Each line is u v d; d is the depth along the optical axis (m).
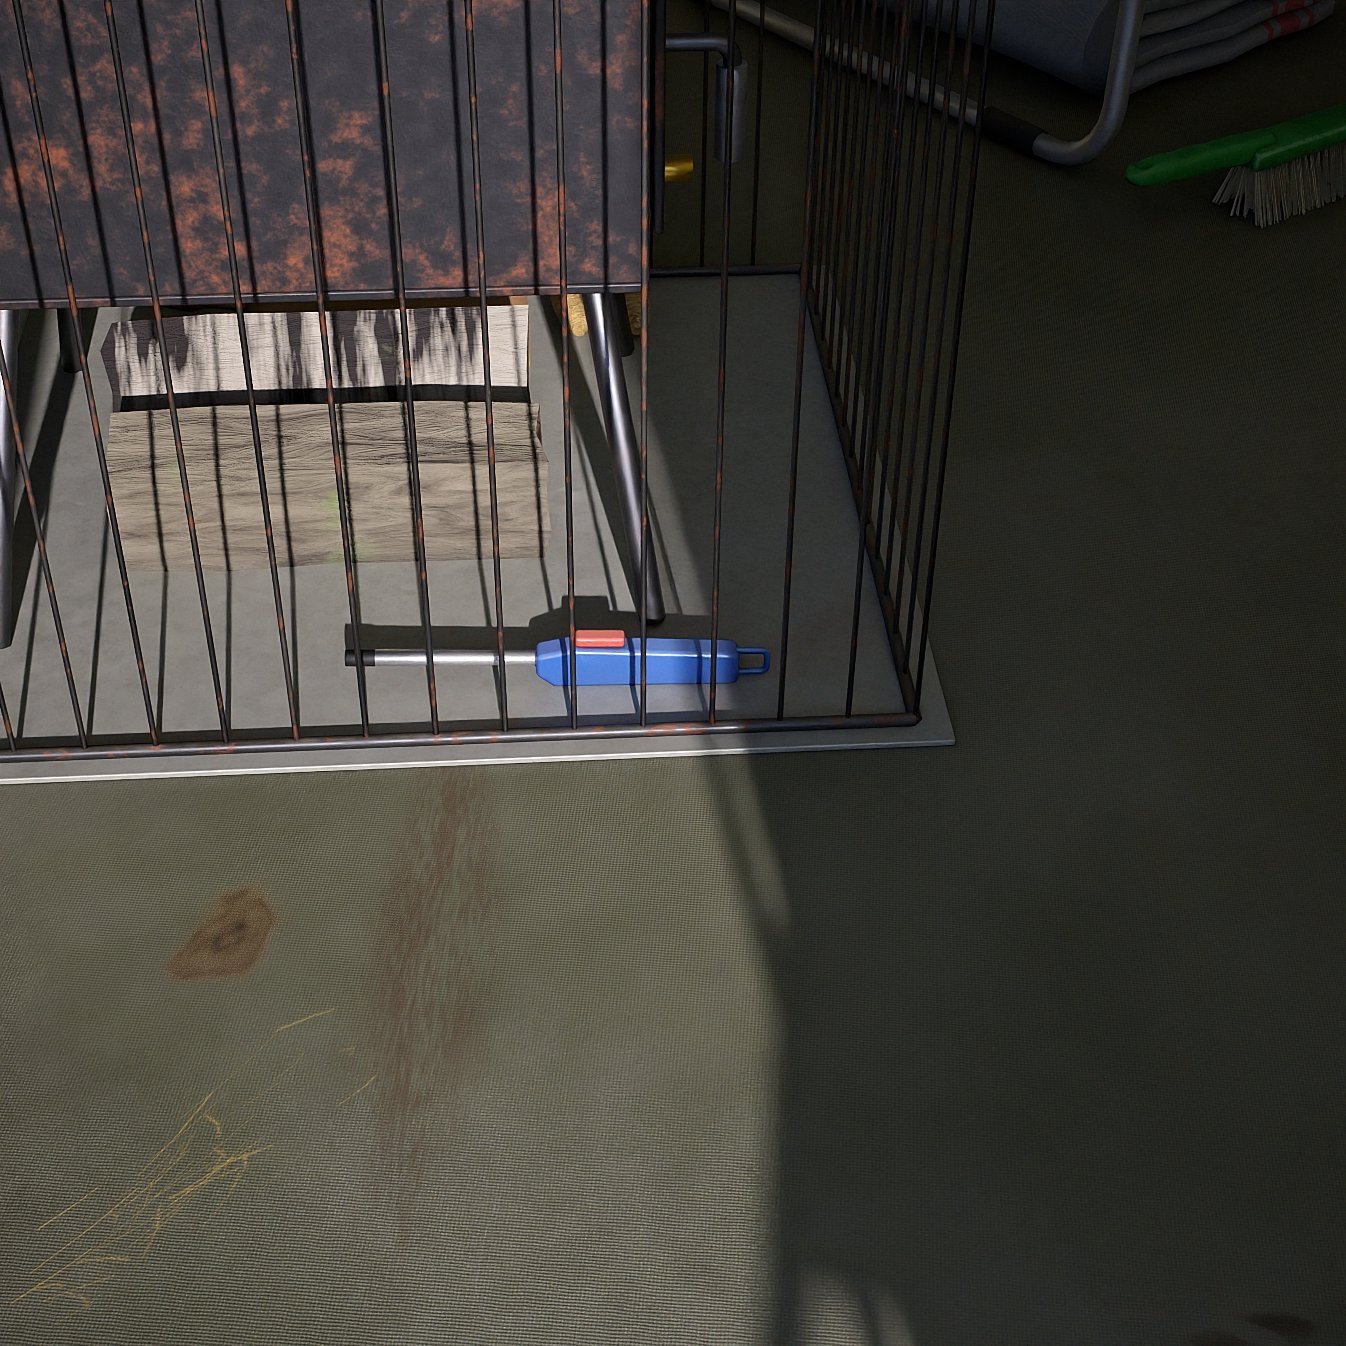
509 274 1.162
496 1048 1.018
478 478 1.293
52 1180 0.956
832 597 1.288
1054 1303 0.911
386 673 1.228
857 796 1.157
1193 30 1.856
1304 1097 0.999
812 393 1.467
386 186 1.124
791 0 2.014
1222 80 1.883
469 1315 0.904
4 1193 0.950
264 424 1.295
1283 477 1.400
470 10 0.921
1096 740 1.195
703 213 1.559
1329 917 1.090
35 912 1.084
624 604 1.281
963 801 1.155
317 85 1.087
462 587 1.292
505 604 1.280
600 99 1.103
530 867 1.112
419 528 1.088
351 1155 0.968
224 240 1.137
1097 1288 0.917
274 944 1.068
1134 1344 0.896
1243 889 1.105
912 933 1.079
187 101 1.087
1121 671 1.243
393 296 1.165
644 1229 0.938
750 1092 0.998
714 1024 1.031
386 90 0.940
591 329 1.196
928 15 1.926
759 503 1.364
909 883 1.106
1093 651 1.257
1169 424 1.449
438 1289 0.914
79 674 1.225
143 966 1.056
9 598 1.231
